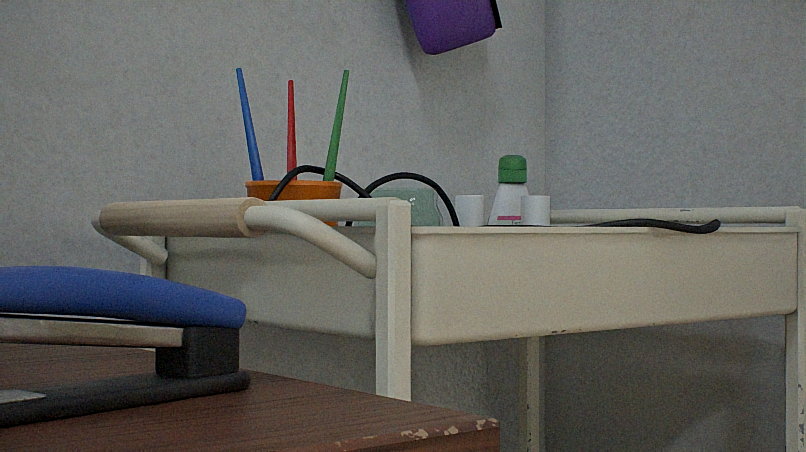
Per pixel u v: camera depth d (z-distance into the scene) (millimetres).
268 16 1008
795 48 998
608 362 1166
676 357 1098
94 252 903
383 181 913
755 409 1029
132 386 461
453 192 1151
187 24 956
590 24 1186
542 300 699
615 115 1159
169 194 945
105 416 434
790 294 878
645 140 1128
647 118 1126
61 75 885
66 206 888
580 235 722
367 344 1080
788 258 876
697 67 1079
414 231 637
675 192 1099
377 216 634
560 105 1219
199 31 963
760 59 1025
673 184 1101
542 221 1002
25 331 426
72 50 891
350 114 1066
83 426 413
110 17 911
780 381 1009
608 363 1166
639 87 1134
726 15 1054
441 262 646
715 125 1063
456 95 1153
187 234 694
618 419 1155
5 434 397
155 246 849
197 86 962
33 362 606
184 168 954
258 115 1001
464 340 660
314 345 1040
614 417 1159
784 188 1006
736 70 1045
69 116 889
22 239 865
